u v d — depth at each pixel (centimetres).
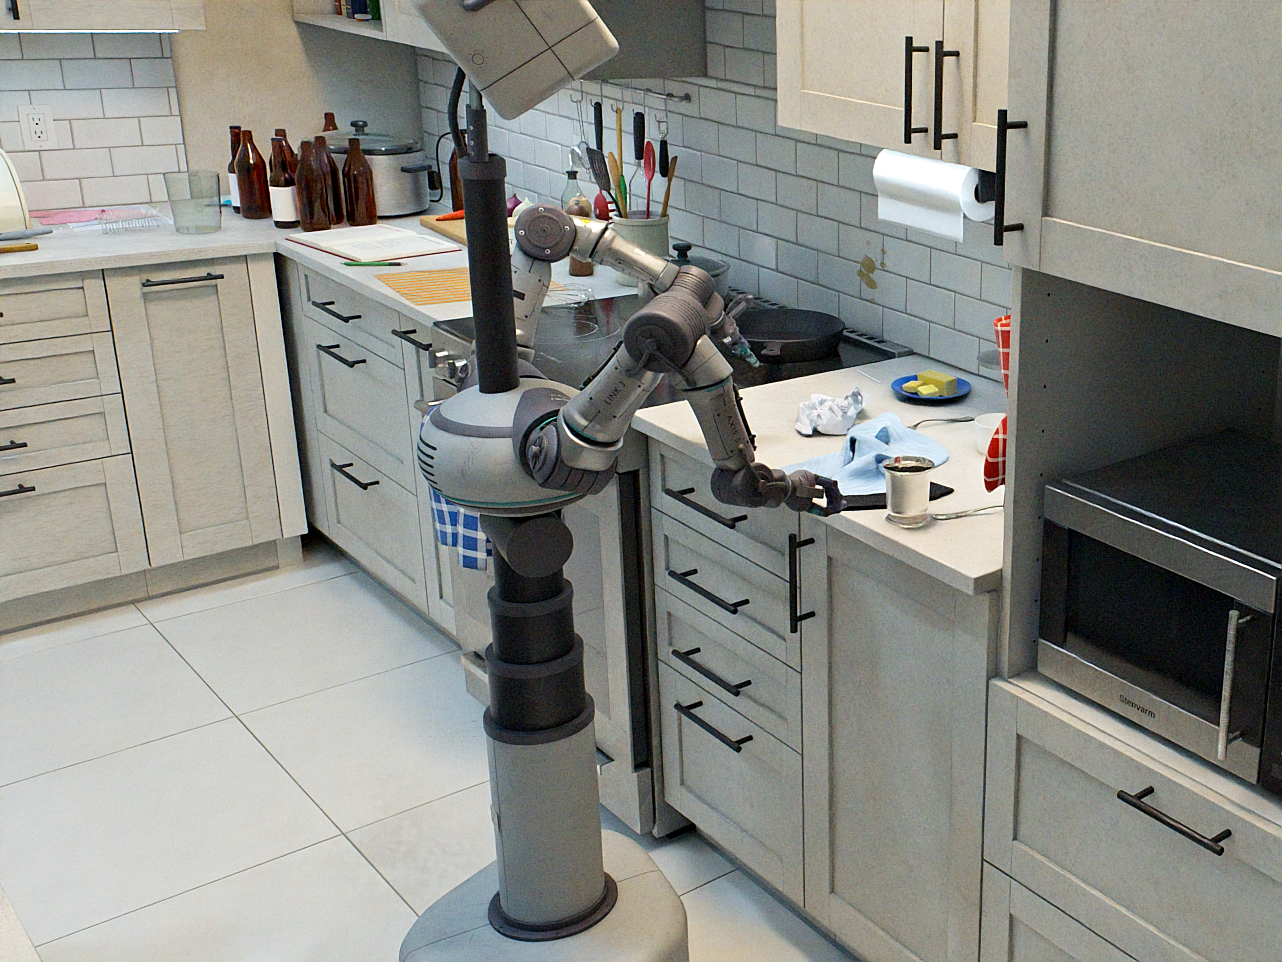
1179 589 184.9
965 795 215.3
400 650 355.0
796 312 310.2
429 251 358.8
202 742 311.8
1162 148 166.8
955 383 274.2
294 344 377.4
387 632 363.2
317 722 322.1
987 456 200.3
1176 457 210.4
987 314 284.2
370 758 310.0
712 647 260.0
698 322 182.2
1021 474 198.1
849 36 246.0
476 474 193.2
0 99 366.9
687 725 272.1
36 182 376.7
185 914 259.7
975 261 283.7
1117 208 173.3
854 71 246.9
